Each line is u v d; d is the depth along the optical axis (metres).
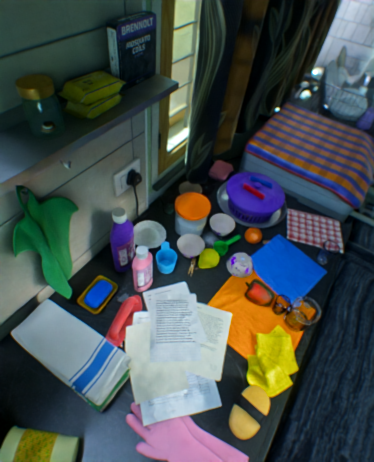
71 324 0.780
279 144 1.369
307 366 1.637
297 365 0.841
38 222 0.681
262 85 1.260
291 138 1.413
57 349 0.731
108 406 0.737
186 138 1.212
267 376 0.780
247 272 1.002
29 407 0.721
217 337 0.871
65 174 0.707
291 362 0.842
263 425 0.740
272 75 1.387
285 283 1.013
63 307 0.889
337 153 1.364
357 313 1.875
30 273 0.777
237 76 1.025
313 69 1.952
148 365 0.805
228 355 0.842
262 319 0.921
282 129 1.456
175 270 1.008
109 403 0.741
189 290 0.964
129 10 0.628
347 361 1.675
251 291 0.906
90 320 0.871
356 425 1.474
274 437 1.411
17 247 0.669
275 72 1.372
